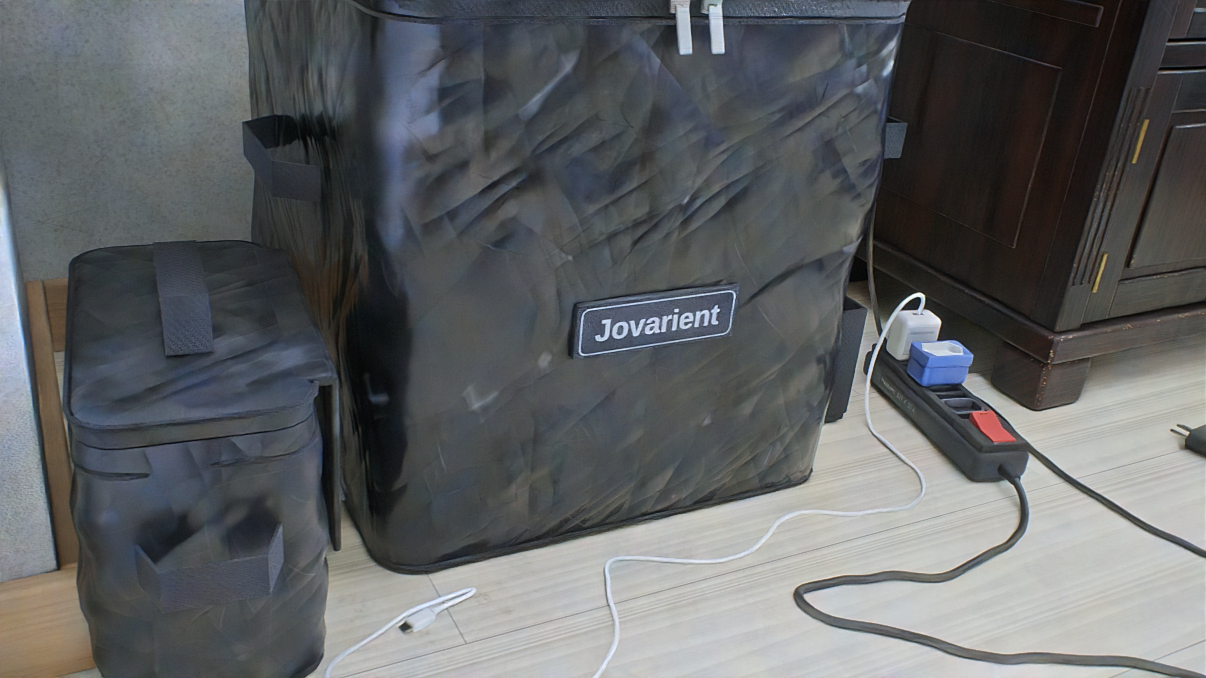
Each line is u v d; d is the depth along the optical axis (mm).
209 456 586
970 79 1113
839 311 858
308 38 758
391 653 710
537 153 679
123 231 1025
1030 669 750
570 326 745
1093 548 888
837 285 841
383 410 726
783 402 876
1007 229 1096
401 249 665
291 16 792
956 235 1161
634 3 665
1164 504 958
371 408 734
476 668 704
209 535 600
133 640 617
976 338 1247
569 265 723
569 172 697
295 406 594
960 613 798
